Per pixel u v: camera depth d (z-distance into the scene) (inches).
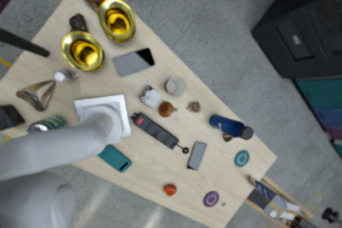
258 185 30.94
